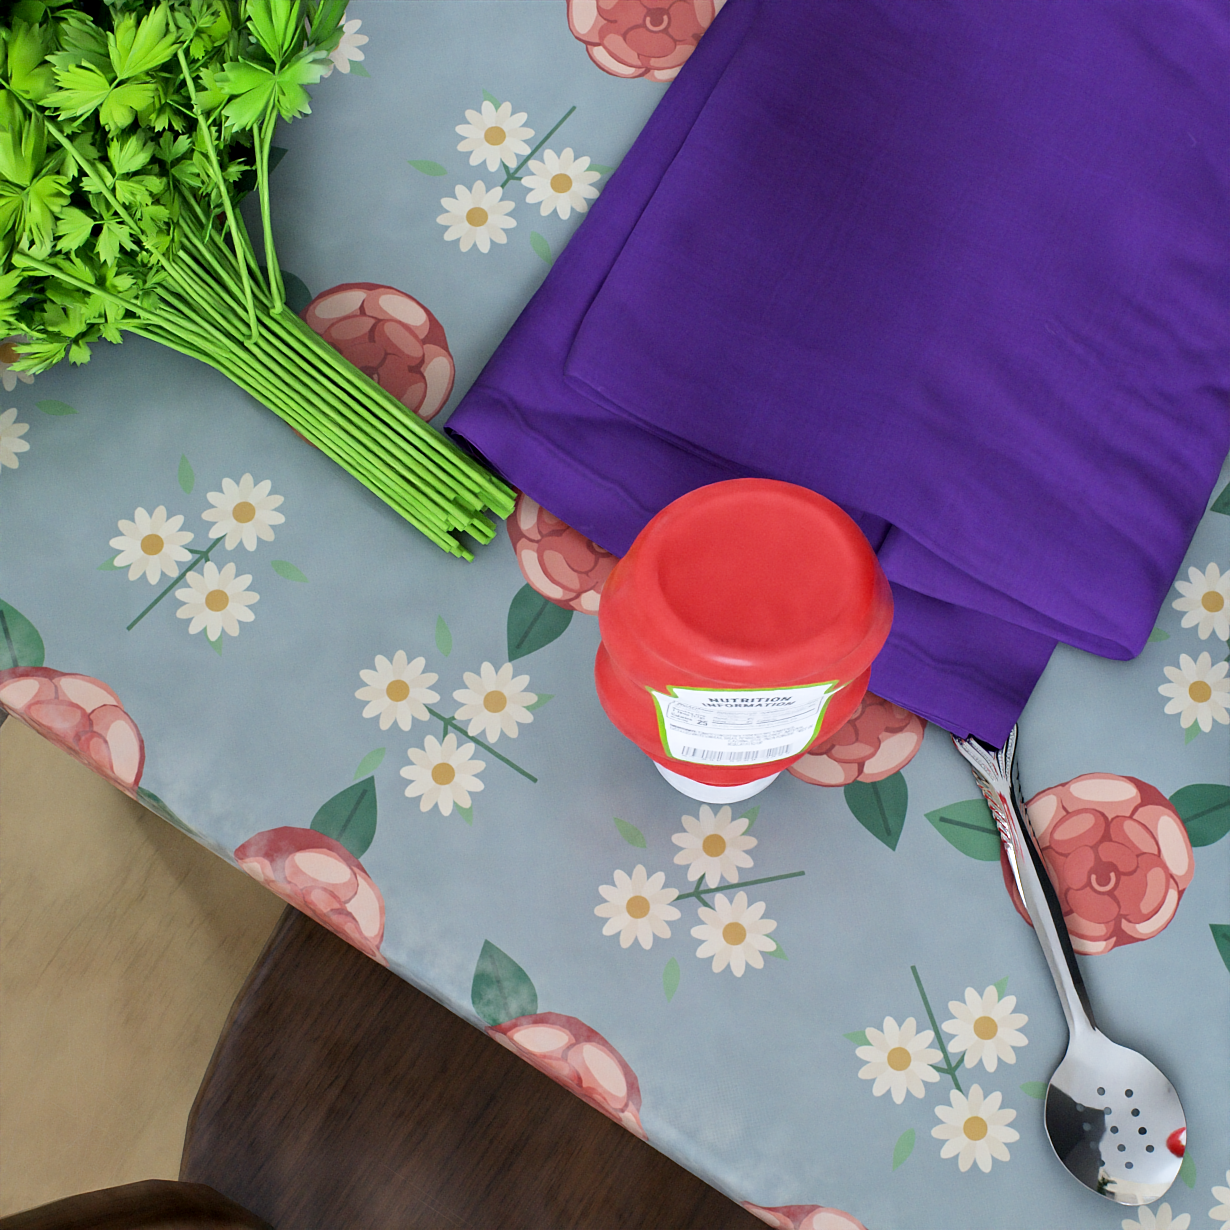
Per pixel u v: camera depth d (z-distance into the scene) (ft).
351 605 2.887
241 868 2.861
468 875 2.805
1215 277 3.002
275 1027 3.773
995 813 2.835
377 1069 3.776
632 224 2.999
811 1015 2.774
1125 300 2.994
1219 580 2.930
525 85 3.078
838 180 3.025
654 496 2.921
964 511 2.905
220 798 2.820
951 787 2.851
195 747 2.835
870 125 3.047
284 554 2.902
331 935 3.816
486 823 2.822
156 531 2.904
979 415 2.943
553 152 3.055
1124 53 3.076
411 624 2.883
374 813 2.821
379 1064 3.778
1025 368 2.965
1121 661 2.899
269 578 2.893
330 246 3.011
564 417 2.940
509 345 2.938
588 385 2.922
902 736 2.866
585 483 2.922
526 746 2.848
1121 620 2.865
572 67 3.087
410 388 2.964
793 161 3.030
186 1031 5.239
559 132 3.062
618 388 2.933
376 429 2.900
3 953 5.272
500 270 3.009
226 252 2.930
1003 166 3.027
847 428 2.921
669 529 2.389
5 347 2.961
